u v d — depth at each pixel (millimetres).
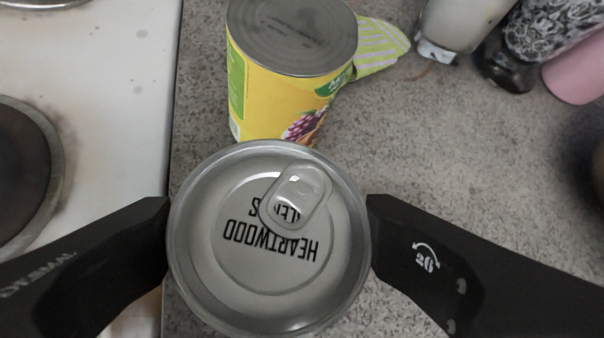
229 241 117
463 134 304
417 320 227
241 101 205
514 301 67
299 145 135
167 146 267
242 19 175
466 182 282
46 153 236
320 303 113
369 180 266
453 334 88
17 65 270
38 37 284
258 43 171
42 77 269
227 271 112
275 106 191
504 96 336
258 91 184
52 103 261
